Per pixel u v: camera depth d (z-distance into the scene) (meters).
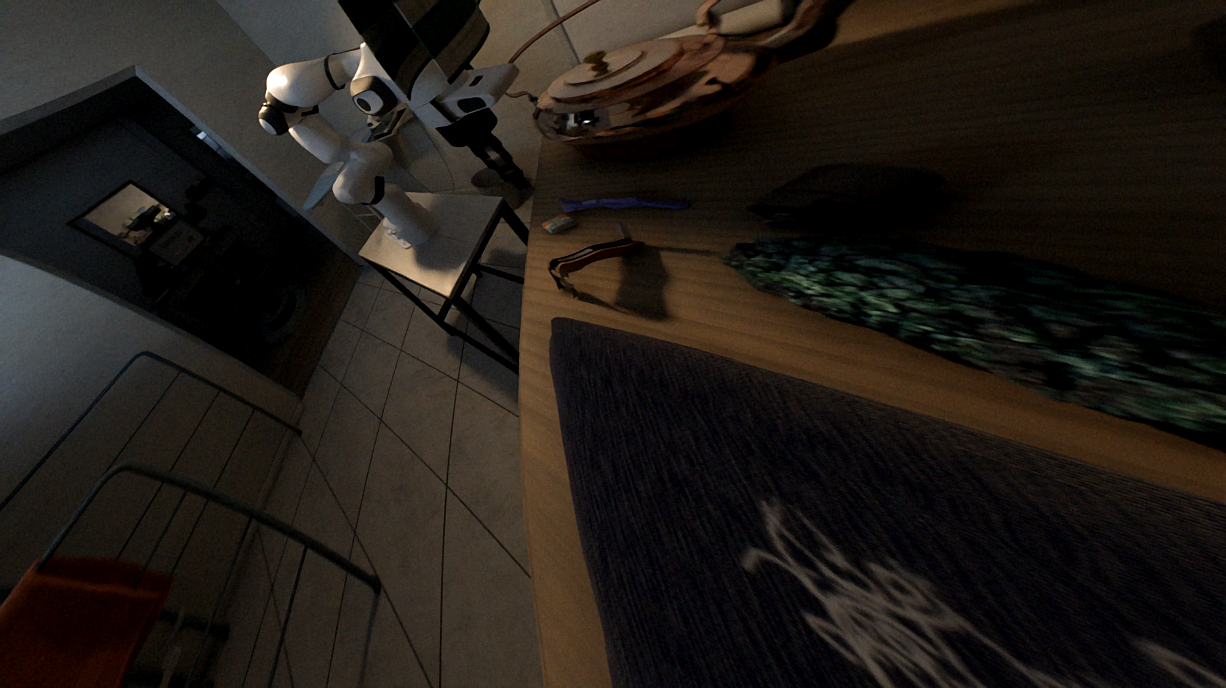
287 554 1.199
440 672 0.860
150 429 1.178
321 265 2.484
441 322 1.223
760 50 0.387
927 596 0.211
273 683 1.061
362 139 1.623
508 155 0.393
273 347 2.087
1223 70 0.322
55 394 1.061
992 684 0.201
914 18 0.456
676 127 0.408
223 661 1.181
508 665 0.808
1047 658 0.200
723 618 0.225
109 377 1.133
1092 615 0.202
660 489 0.250
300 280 2.538
